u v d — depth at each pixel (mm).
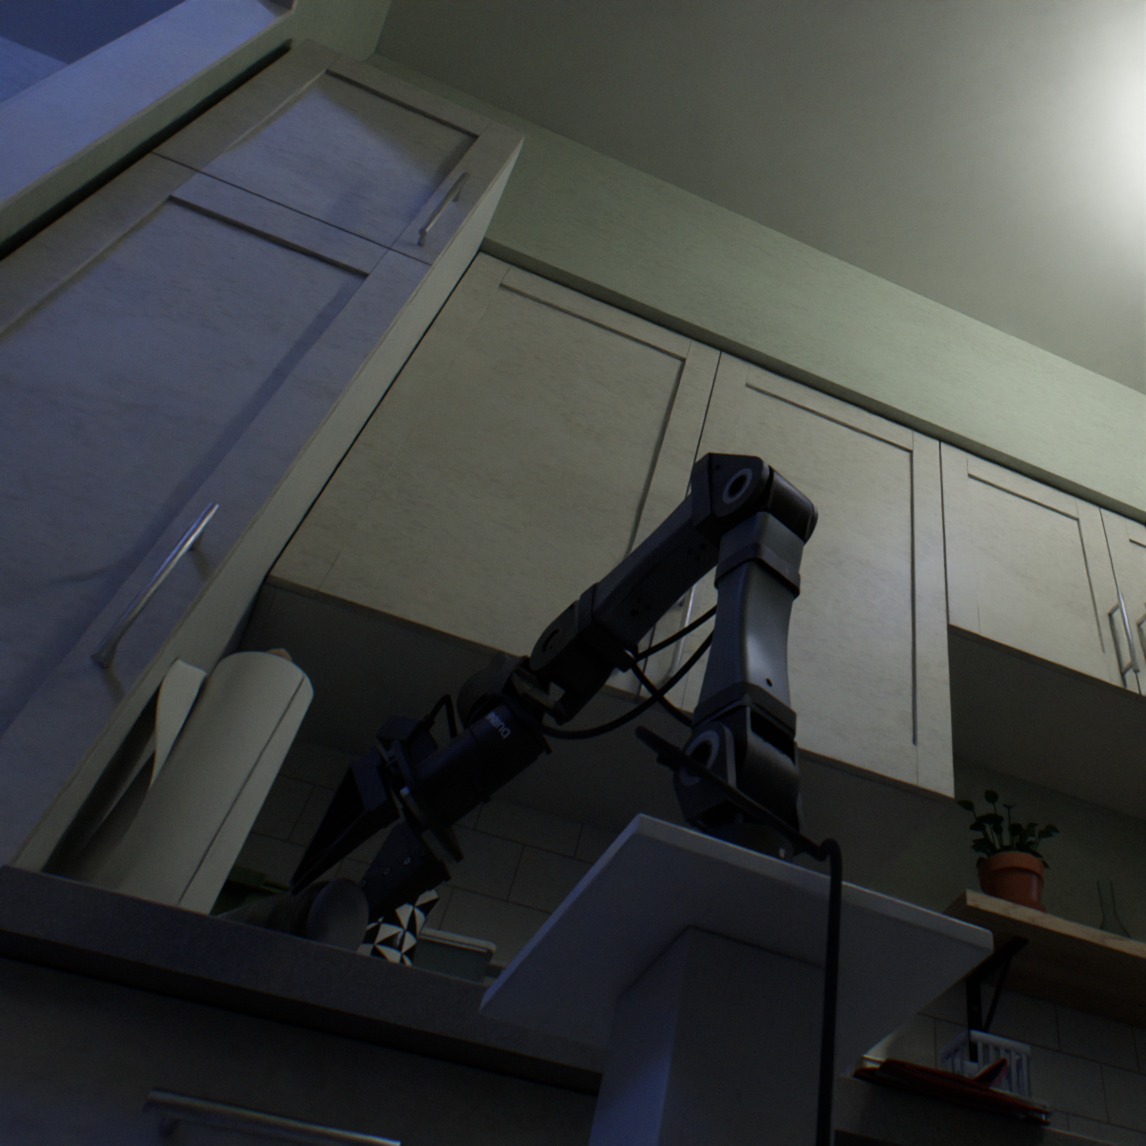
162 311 1226
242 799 999
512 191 2116
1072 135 2358
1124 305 2580
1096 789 2021
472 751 949
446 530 1490
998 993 1585
